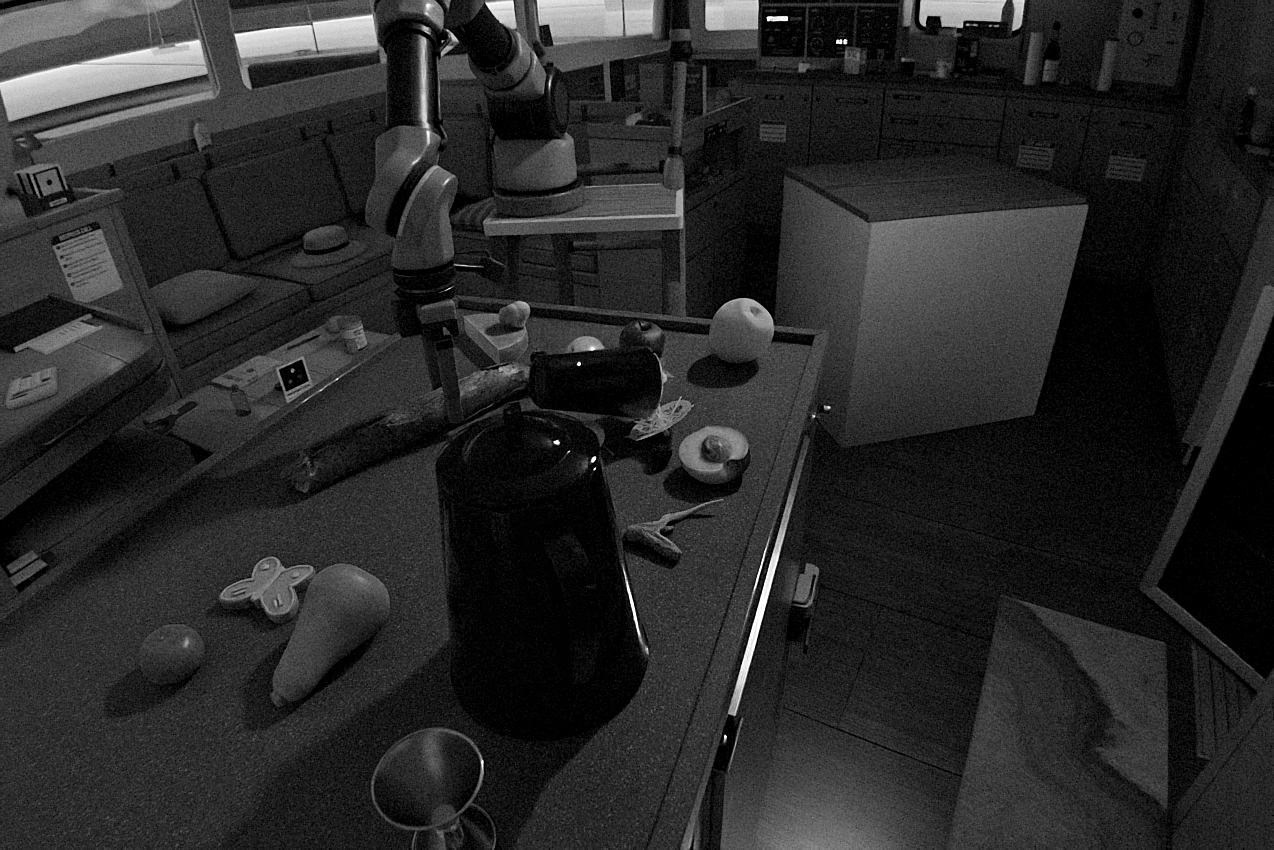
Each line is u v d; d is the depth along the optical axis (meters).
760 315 0.930
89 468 1.637
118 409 1.419
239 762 0.493
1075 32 3.177
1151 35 3.005
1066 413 2.470
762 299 3.477
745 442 0.742
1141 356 2.796
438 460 0.457
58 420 1.281
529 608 0.451
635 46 4.231
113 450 1.695
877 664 1.631
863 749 1.450
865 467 2.276
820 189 2.222
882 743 1.458
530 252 3.025
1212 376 2.003
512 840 0.441
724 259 3.087
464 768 0.420
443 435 0.856
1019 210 2.024
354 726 0.518
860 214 2.005
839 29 3.733
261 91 3.135
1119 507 2.025
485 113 3.413
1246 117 2.171
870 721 1.505
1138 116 2.988
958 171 2.344
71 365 1.454
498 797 0.466
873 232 1.969
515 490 0.421
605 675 0.498
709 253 2.930
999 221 2.028
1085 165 3.211
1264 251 1.772
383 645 0.584
